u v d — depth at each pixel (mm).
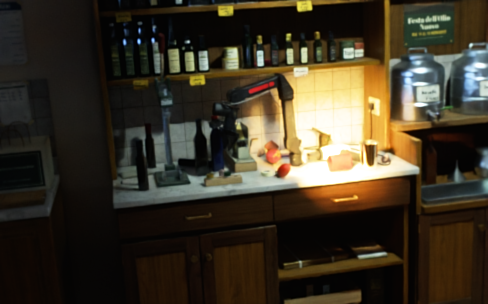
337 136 3515
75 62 3150
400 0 3415
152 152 3217
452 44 3534
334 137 3513
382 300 3253
